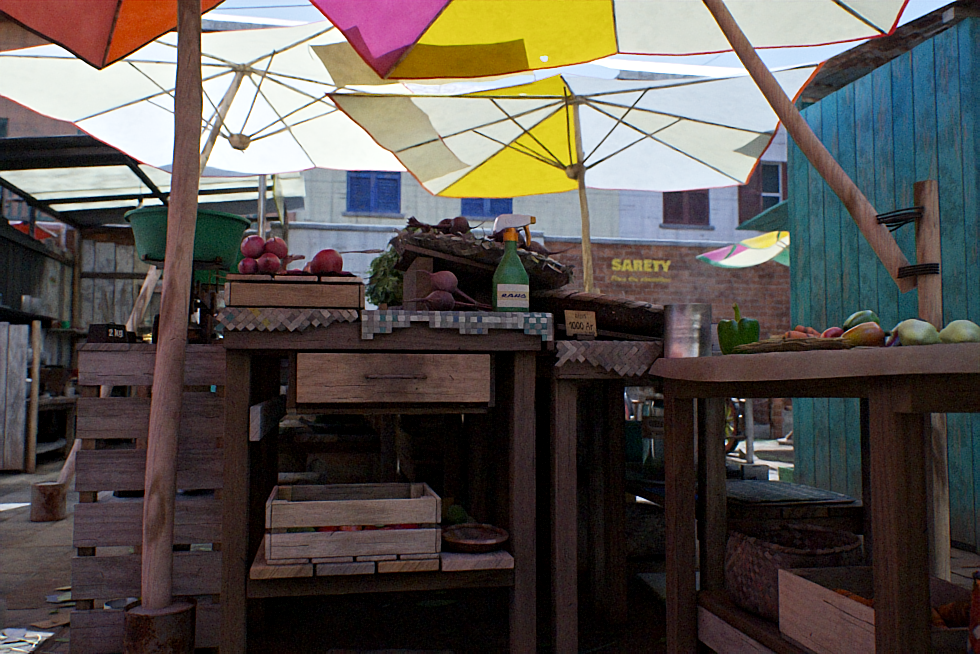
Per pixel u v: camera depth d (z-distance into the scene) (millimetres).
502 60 3544
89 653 1903
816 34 3285
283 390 8746
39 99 4350
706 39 3358
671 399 1732
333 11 3085
